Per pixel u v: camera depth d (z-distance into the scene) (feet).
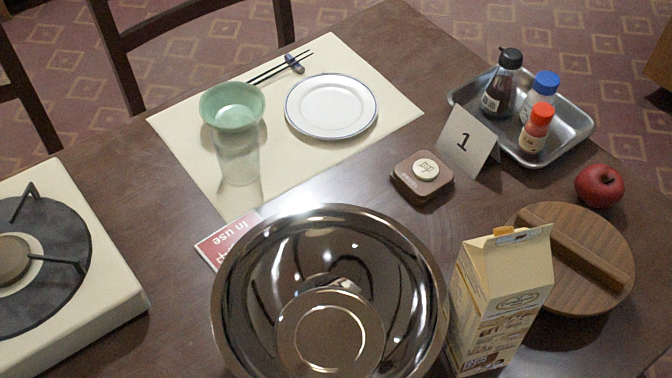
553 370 2.669
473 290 2.234
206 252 2.976
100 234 2.811
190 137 3.449
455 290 2.422
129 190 3.221
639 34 7.801
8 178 3.004
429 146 3.435
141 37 4.457
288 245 2.784
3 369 2.433
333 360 2.675
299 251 2.820
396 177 3.211
